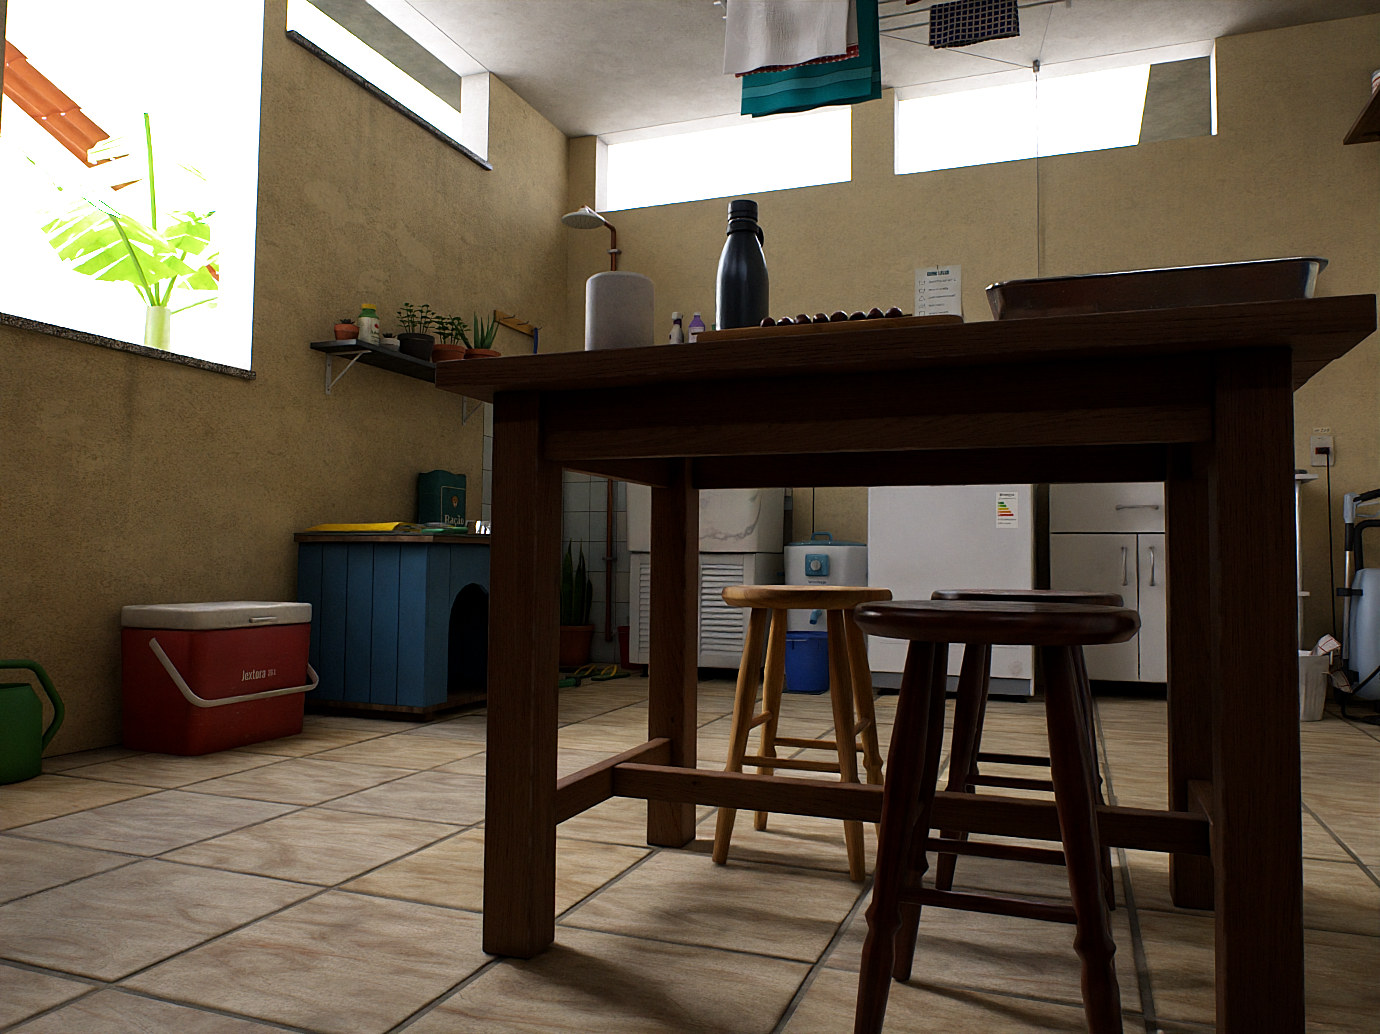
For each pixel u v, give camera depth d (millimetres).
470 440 4216
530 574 1275
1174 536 1491
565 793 1384
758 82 3479
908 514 3746
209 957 1248
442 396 4030
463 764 2434
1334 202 3851
